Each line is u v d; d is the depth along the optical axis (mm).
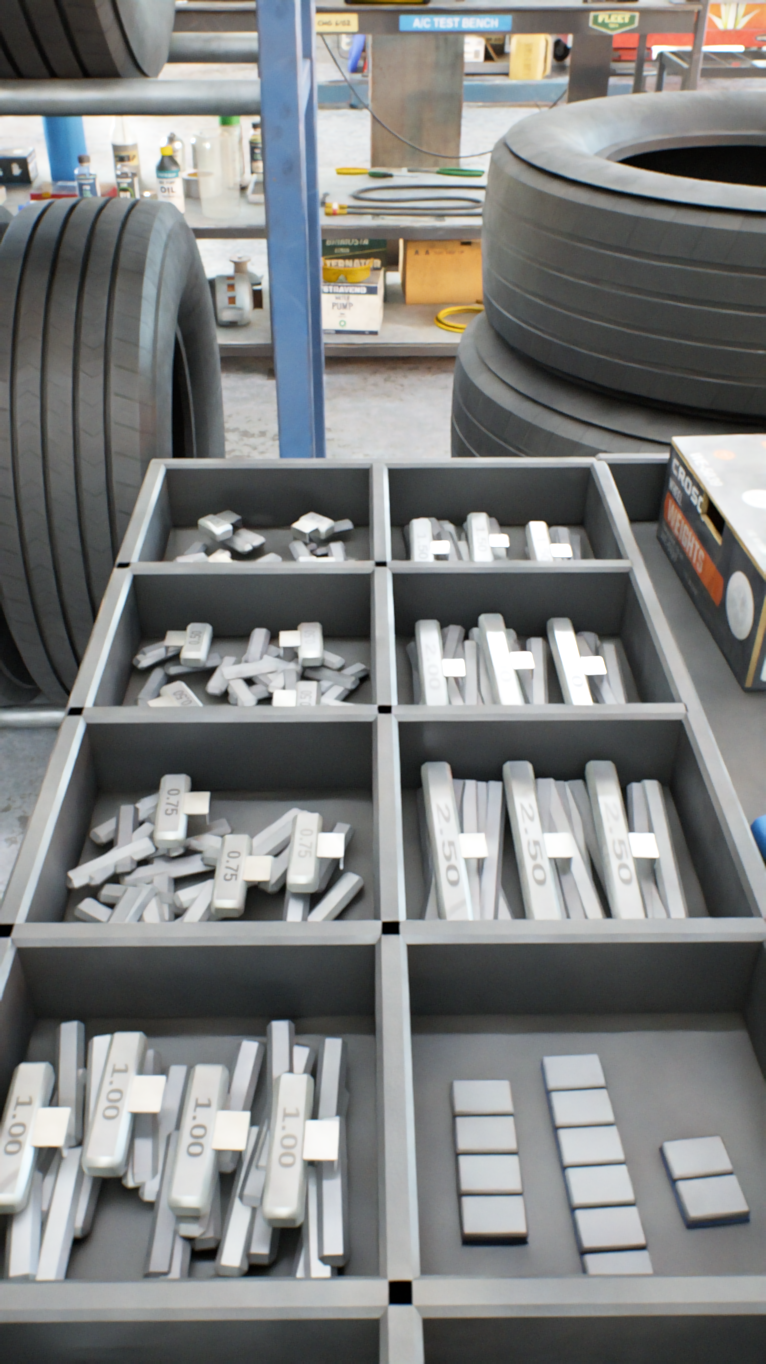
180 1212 321
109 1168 330
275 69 1214
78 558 1407
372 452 2817
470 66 7287
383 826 412
